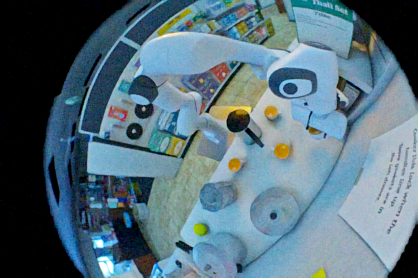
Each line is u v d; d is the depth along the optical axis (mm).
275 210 407
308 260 156
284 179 467
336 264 80
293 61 145
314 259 142
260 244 468
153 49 118
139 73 169
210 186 456
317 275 92
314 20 92
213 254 383
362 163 173
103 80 450
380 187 78
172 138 1567
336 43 122
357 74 140
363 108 211
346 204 165
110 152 853
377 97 118
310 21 105
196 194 1770
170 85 344
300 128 455
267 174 502
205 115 633
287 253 266
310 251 178
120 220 2587
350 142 297
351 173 213
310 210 362
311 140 430
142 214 2381
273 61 182
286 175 465
